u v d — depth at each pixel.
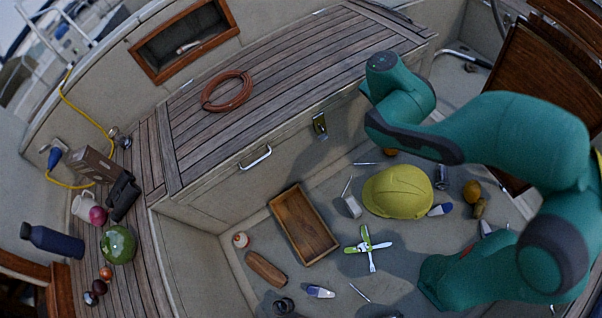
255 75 0.755
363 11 0.837
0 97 1.765
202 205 0.728
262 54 0.813
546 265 0.127
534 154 0.166
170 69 0.781
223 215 0.848
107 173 0.612
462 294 0.351
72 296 0.491
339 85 0.643
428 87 0.411
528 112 0.175
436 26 1.026
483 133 0.234
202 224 0.815
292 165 0.842
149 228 0.558
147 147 0.721
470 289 0.339
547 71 0.336
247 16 0.801
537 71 0.366
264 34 0.894
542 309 0.310
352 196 0.822
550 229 0.135
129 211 0.603
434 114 1.000
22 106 1.586
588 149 0.117
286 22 0.899
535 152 0.165
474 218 0.709
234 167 0.648
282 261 0.842
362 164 0.960
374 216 0.849
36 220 0.522
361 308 0.697
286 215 0.919
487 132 0.228
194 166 0.620
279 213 0.930
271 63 0.769
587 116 0.266
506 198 0.729
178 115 0.760
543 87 0.371
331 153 0.932
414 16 0.895
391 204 0.741
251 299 0.790
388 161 0.943
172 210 0.659
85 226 0.626
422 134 0.325
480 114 0.238
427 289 0.639
